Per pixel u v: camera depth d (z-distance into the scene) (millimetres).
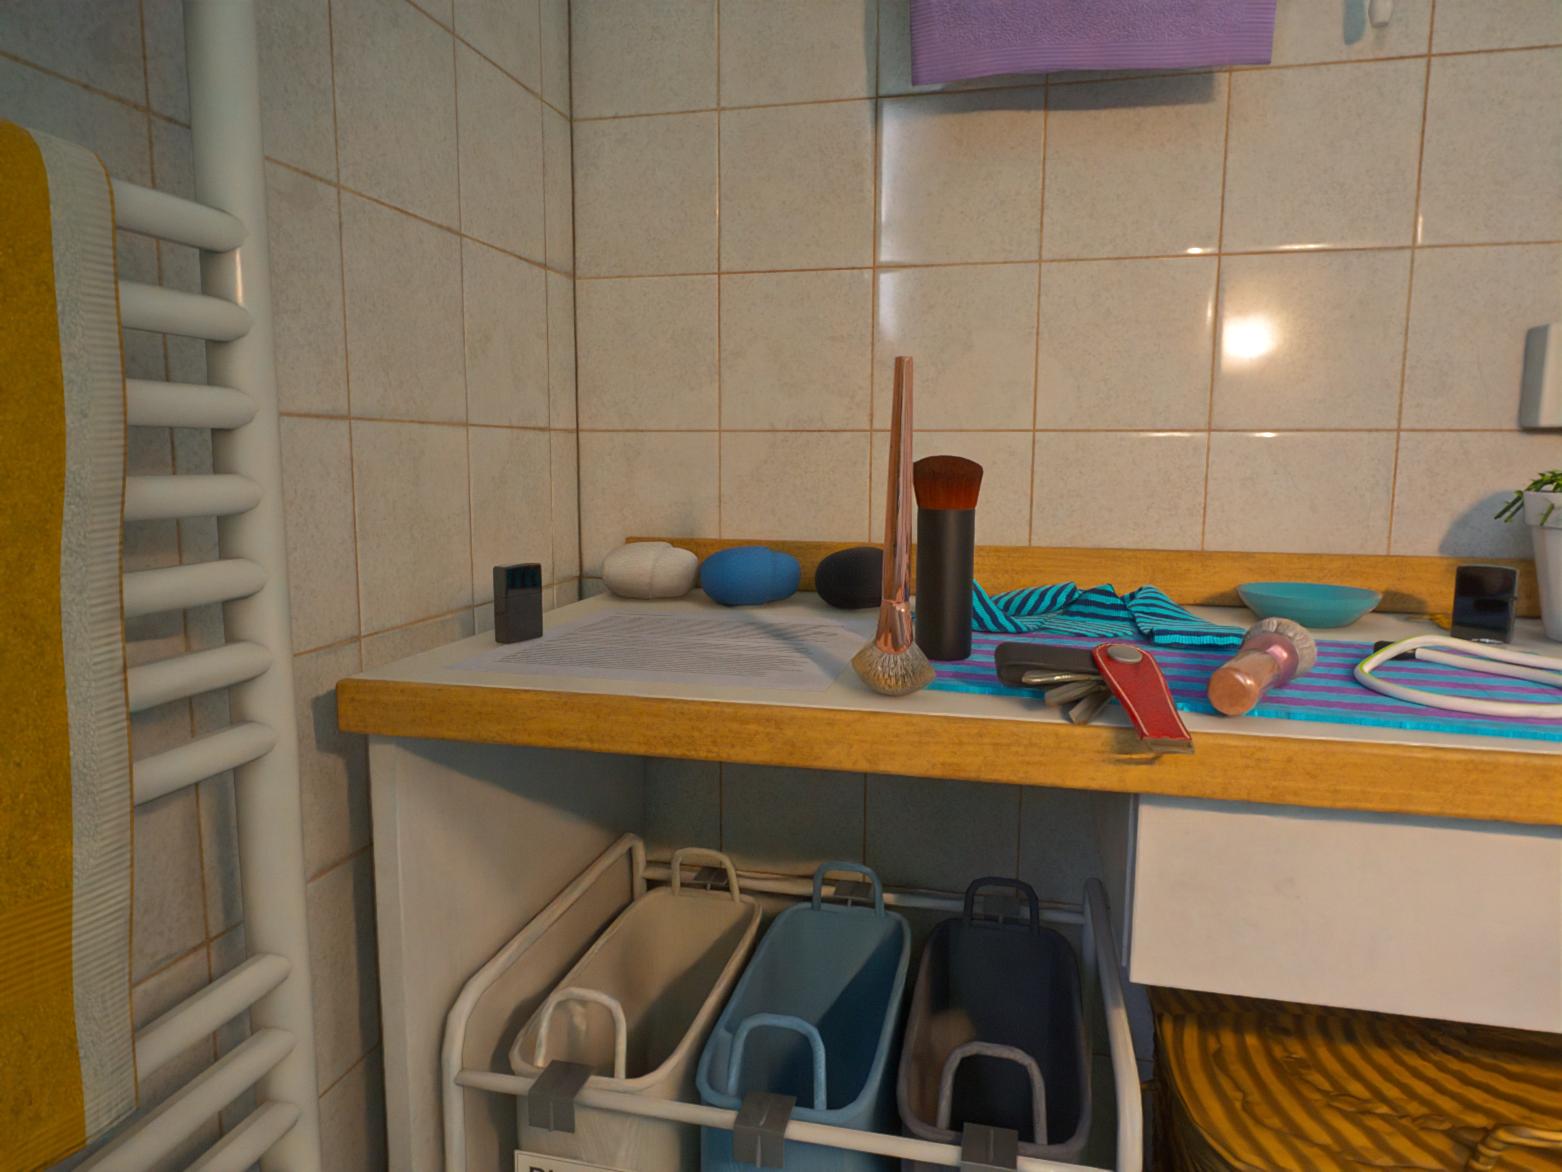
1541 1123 599
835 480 992
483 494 869
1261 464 902
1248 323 890
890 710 539
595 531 1057
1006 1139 608
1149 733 475
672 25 974
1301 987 524
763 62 959
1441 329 857
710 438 1016
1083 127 901
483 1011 751
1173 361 908
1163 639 687
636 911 946
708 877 983
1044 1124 621
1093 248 912
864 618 840
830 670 635
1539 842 490
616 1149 686
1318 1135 596
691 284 1001
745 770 1051
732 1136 664
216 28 479
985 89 917
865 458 983
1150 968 541
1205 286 895
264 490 512
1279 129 866
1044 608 818
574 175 1015
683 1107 641
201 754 480
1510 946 499
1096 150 901
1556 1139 541
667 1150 711
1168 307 904
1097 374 924
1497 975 502
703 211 989
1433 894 504
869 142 945
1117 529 937
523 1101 703
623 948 920
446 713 586
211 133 485
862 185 952
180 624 559
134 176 521
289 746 534
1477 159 836
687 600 939
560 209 992
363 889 726
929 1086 885
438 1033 692
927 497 633
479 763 733
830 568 877
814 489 998
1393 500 882
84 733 409
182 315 460
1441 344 858
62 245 393
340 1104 709
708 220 989
